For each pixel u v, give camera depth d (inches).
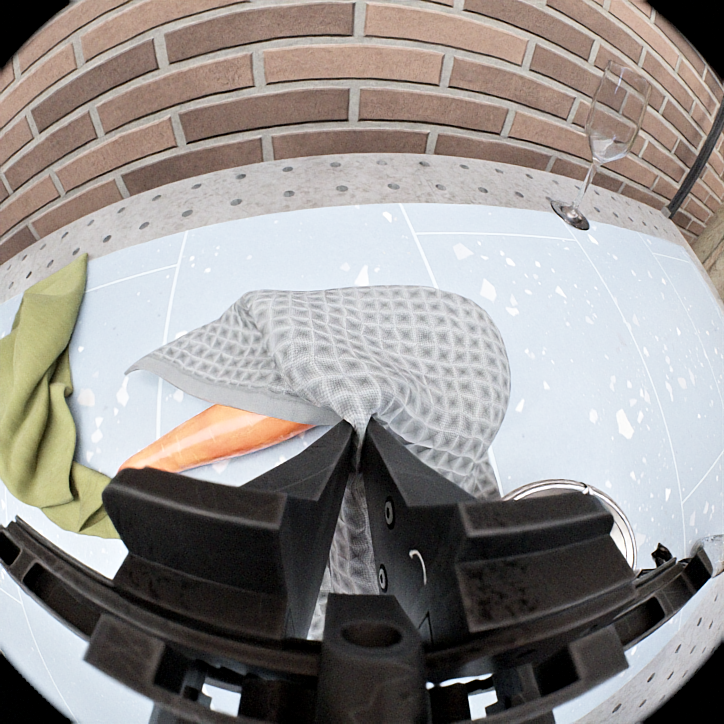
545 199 12.14
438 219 10.35
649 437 6.99
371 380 4.31
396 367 5.27
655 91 7.20
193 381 6.32
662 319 9.42
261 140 12.90
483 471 6.30
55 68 3.71
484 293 8.91
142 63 6.69
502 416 5.65
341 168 11.70
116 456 6.16
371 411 3.96
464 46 8.80
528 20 6.48
